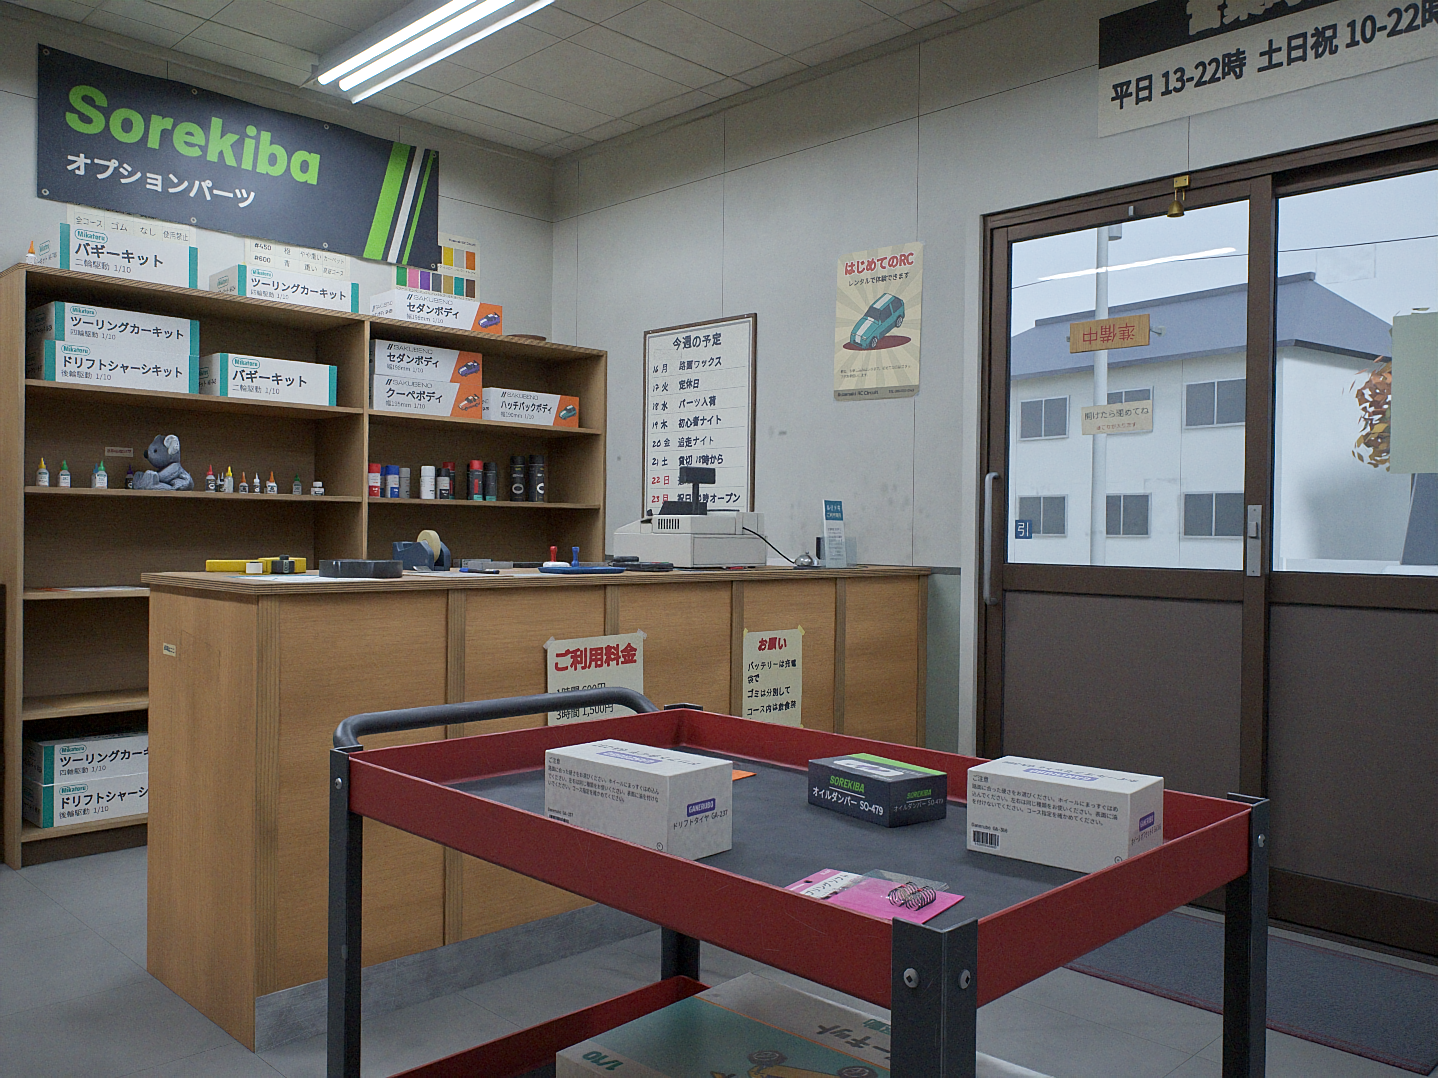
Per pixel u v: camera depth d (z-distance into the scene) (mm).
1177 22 3281
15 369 3486
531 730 1228
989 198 3712
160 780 2653
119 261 3713
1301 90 3052
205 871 2470
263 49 4116
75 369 3633
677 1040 1007
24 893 3268
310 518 4523
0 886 3327
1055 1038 2412
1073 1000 2609
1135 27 3368
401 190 4768
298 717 2359
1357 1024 2487
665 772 885
